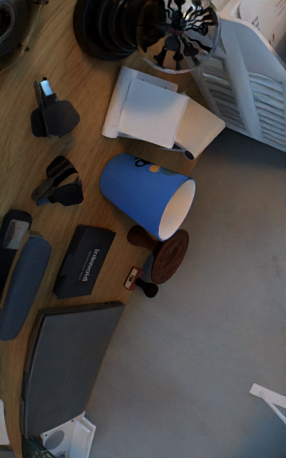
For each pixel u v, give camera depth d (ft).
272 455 1.408
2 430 0.316
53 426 0.896
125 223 1.379
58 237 0.931
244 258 1.815
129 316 1.707
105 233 1.156
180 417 1.496
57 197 0.768
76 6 0.620
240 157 2.011
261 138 1.863
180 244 1.496
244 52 1.024
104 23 0.673
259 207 1.908
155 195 1.006
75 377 1.131
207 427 1.477
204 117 1.394
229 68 1.194
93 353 1.284
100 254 1.165
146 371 1.594
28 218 0.733
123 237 1.403
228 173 1.980
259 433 1.466
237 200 1.925
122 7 0.666
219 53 1.109
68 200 0.804
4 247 0.642
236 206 1.913
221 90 1.442
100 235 1.124
